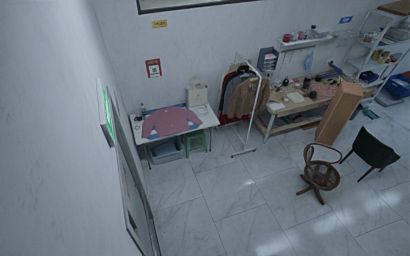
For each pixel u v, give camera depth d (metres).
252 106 3.281
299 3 3.114
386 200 3.309
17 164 0.293
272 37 3.357
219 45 3.155
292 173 3.615
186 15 2.729
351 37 3.622
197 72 3.337
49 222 0.335
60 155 0.447
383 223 3.083
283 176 3.576
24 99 0.357
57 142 0.449
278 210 3.201
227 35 3.091
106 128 0.982
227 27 3.011
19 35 0.405
